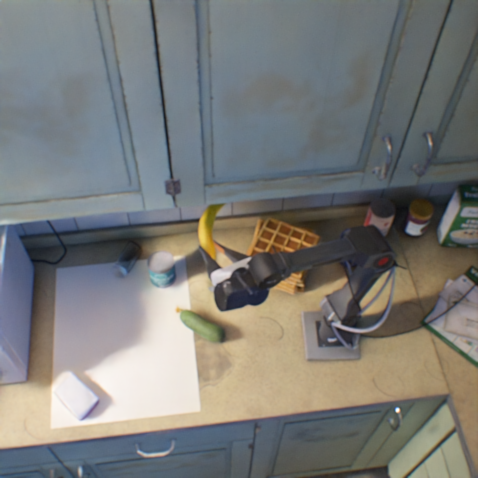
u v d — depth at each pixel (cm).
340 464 212.2
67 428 151.8
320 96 104.9
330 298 154.0
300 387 158.3
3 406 154.8
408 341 165.9
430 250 182.7
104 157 110.6
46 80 94.7
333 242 127.1
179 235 185.1
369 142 116.9
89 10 85.6
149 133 106.8
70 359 162.1
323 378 159.8
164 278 170.1
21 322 157.8
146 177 116.3
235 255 137.9
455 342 165.4
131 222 179.9
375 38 96.0
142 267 178.4
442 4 91.9
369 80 103.2
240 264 133.2
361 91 105.1
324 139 114.0
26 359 158.9
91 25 87.6
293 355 163.4
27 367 160.8
